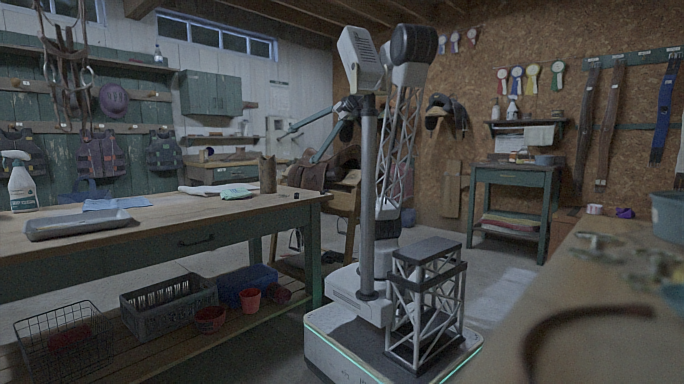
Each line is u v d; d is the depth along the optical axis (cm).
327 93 478.5
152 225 114.8
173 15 322.8
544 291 52.8
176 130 329.6
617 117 270.4
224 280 170.9
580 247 73.7
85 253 103.1
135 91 296.4
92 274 105.0
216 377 150.7
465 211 369.0
